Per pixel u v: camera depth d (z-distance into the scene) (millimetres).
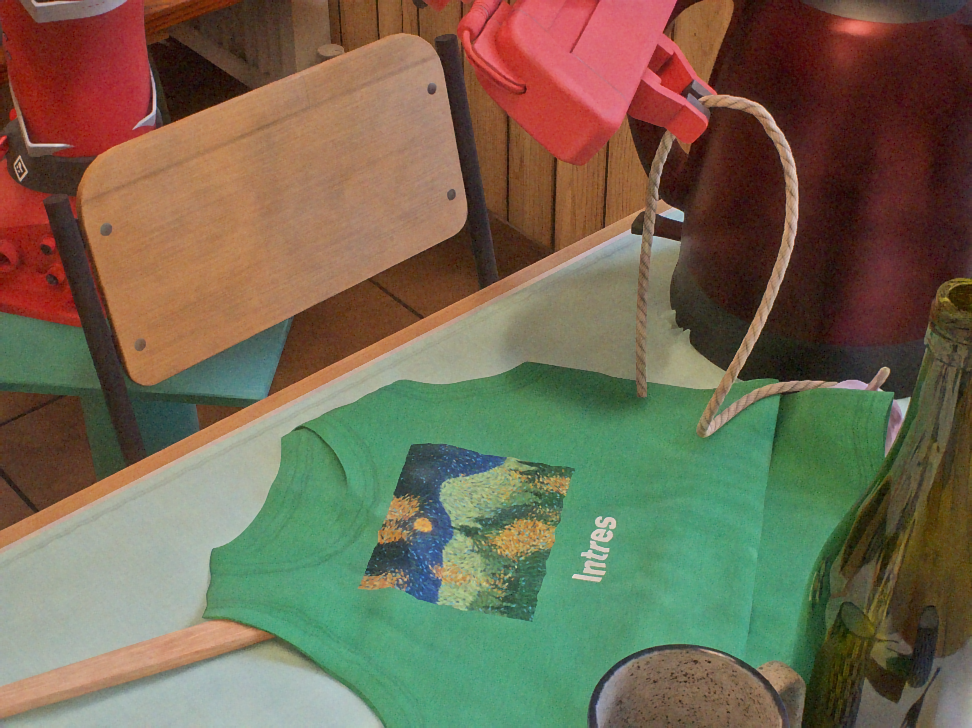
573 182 2172
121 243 1109
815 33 897
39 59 1221
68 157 1281
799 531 906
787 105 916
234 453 962
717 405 885
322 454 952
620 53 819
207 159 1136
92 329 1111
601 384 1008
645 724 716
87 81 1239
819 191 925
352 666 829
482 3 795
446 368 1025
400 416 979
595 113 772
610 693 683
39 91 1246
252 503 928
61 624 856
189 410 1498
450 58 1253
